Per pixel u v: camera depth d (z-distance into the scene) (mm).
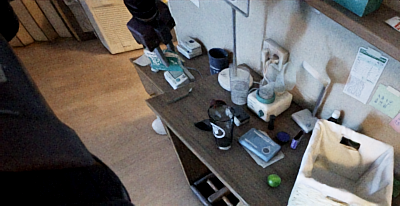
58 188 182
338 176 771
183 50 1173
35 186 173
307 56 799
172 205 1415
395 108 686
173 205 1416
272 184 703
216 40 1116
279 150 802
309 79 853
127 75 1925
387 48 470
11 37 275
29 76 239
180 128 792
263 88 842
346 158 707
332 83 792
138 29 500
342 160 721
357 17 496
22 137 181
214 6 988
